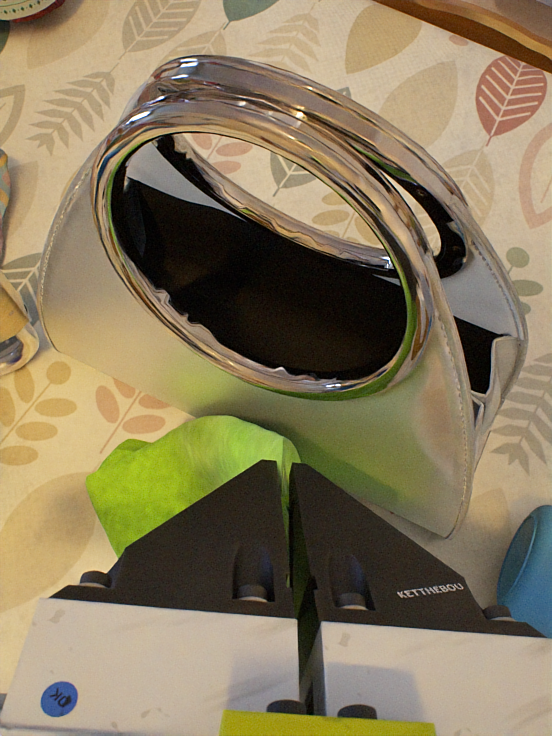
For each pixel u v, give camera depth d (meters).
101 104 0.366
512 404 0.305
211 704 0.091
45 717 0.087
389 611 0.112
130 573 0.112
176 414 0.303
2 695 0.102
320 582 0.117
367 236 0.336
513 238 0.335
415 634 0.105
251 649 0.099
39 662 0.092
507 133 0.356
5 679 0.265
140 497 0.279
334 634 0.103
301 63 0.374
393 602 0.114
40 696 0.089
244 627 0.102
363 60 0.374
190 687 0.093
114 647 0.096
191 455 0.267
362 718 0.084
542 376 0.310
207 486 0.267
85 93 0.369
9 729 0.084
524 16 1.422
